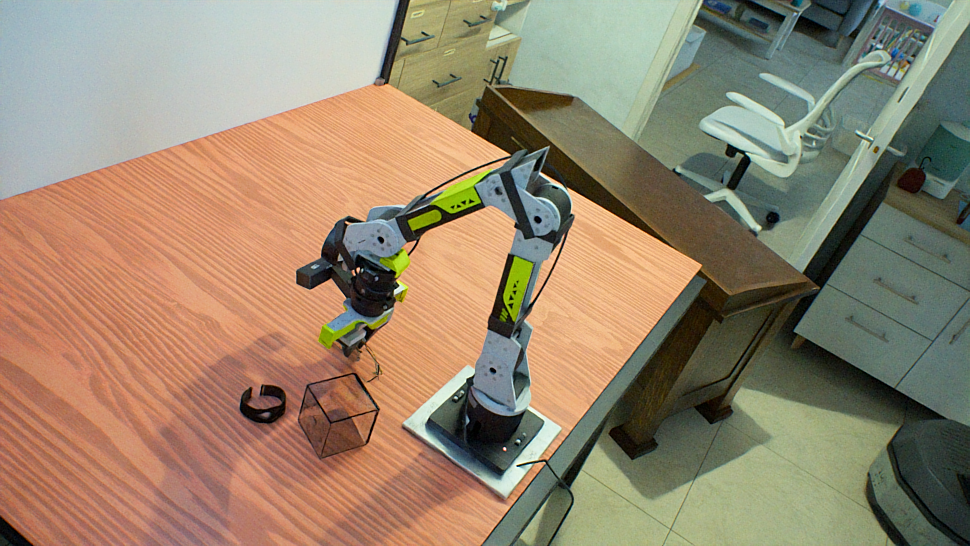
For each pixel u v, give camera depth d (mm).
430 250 1667
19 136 1357
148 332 1259
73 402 1118
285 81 1877
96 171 1535
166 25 1495
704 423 2820
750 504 2574
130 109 1528
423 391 1340
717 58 6466
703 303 2297
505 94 2925
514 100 2973
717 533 2433
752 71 6477
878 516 2720
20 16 1247
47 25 1293
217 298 1364
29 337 1182
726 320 2271
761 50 7080
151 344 1241
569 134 2910
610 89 3800
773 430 2909
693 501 2507
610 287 1767
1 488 992
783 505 2617
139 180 1553
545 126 2901
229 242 1490
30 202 1411
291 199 1658
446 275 1616
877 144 2501
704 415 2842
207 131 1742
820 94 6549
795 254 3150
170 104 1608
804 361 3333
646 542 2320
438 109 3341
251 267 1453
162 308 1308
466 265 1664
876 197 3235
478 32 3286
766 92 6143
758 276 2501
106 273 1331
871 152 2518
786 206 4544
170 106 1611
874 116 6519
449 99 3382
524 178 1060
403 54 2858
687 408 2654
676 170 4308
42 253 1323
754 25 6956
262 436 1169
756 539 2463
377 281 1233
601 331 1627
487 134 2911
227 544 1022
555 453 1325
